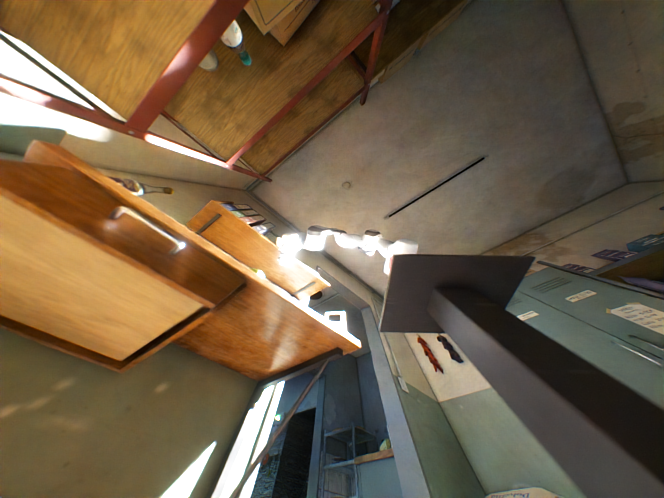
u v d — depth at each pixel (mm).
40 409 302
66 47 363
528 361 218
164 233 290
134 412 366
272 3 457
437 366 1551
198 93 678
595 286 1140
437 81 1678
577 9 1430
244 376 561
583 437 160
